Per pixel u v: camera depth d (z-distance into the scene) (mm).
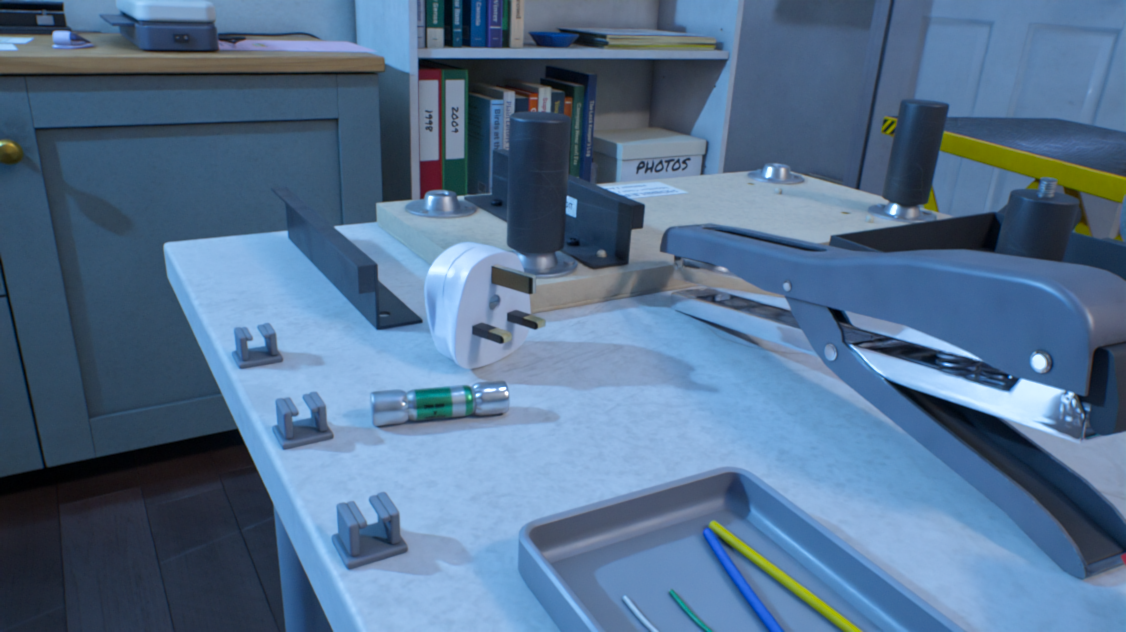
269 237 539
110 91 1188
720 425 333
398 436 313
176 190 1286
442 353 374
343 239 427
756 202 628
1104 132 1711
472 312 357
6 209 1174
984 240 589
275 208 1373
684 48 1872
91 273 1266
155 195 1273
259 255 504
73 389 1304
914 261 294
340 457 298
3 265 1196
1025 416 264
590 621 204
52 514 1395
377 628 220
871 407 355
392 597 232
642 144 1922
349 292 436
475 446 309
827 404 355
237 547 1339
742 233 416
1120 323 244
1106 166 1326
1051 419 256
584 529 250
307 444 304
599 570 241
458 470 293
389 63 1623
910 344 333
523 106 1751
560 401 345
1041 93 2201
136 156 1241
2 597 1209
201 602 1219
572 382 362
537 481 289
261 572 1286
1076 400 248
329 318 417
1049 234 420
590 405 343
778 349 408
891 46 2583
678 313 447
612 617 223
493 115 1712
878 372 320
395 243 540
